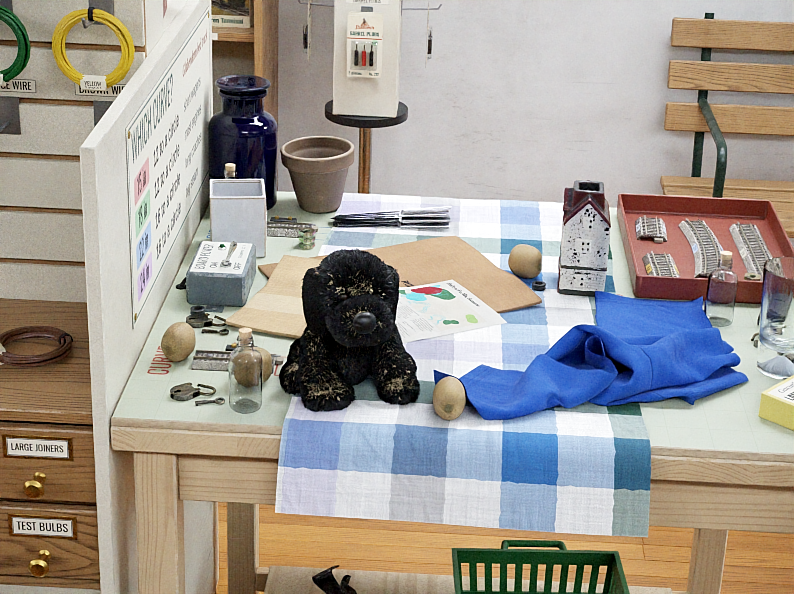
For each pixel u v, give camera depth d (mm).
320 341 1886
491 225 2475
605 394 1924
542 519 1843
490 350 2062
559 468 1836
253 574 2811
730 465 1846
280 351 2041
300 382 1902
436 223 2461
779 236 2424
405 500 1847
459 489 1842
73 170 2127
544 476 1836
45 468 1929
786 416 1891
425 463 1841
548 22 3976
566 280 2224
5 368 2005
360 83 3716
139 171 1967
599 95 4043
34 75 2077
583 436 1852
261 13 3662
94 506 1962
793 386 1926
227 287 2149
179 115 2230
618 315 2172
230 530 2777
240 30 3727
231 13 3739
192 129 2345
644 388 1930
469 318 2142
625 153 4101
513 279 2245
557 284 2249
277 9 3959
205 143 2473
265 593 2720
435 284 2241
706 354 2040
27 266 2186
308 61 4046
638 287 2228
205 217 2469
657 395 1933
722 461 1845
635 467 1833
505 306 2179
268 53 3819
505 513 1844
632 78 4022
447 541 3219
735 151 4084
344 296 1830
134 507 2055
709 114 3817
